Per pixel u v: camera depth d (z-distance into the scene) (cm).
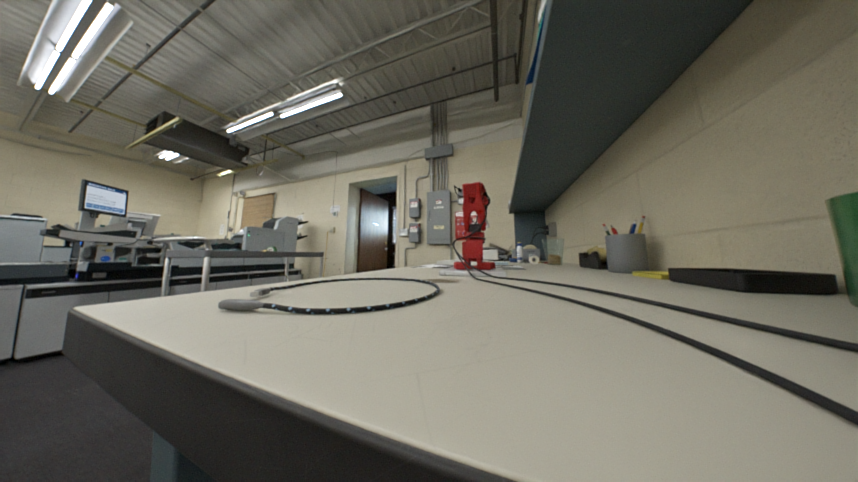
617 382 7.1
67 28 158.7
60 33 163.9
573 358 8.8
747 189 29.5
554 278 39.1
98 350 12.2
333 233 372.9
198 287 226.5
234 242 275.7
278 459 6.0
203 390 7.7
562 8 28.5
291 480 5.8
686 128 39.2
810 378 6.7
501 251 240.4
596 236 80.2
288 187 432.0
